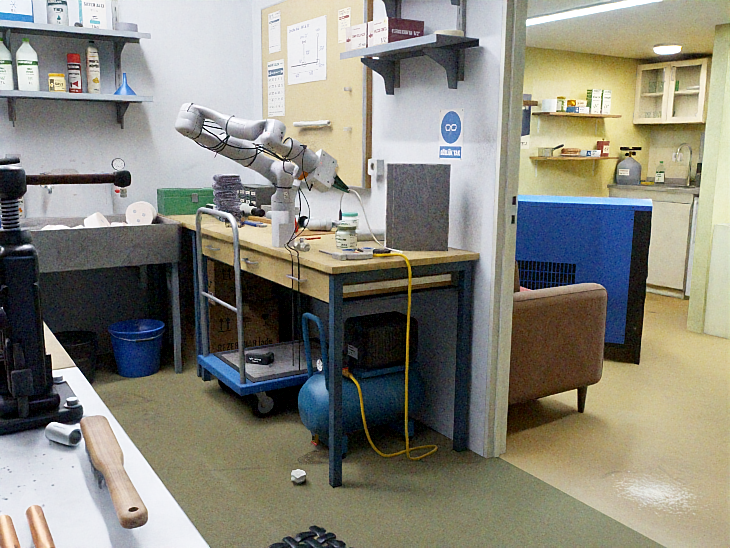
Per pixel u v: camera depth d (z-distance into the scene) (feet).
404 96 9.834
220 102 13.758
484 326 8.837
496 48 8.233
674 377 12.289
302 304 12.639
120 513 1.965
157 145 13.243
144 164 13.171
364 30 9.354
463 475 8.557
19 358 2.761
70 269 10.900
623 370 12.646
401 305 10.344
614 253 12.828
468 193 8.874
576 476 8.561
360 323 9.124
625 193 19.758
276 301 13.011
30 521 2.085
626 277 12.821
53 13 11.496
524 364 9.508
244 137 7.982
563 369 9.960
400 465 8.807
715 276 14.922
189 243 13.872
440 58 8.579
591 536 7.246
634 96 20.182
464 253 8.707
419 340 10.040
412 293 8.531
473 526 7.413
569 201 13.267
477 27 8.473
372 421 9.170
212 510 7.683
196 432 9.748
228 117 8.008
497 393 8.907
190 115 8.044
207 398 11.049
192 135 8.133
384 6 10.050
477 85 8.561
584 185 19.653
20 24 11.050
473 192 8.792
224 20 13.546
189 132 8.080
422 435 9.724
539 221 13.217
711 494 8.151
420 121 9.576
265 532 7.259
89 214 12.790
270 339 13.074
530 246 13.353
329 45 11.131
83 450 2.660
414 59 9.569
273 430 9.842
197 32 13.309
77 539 2.064
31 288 2.819
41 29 11.732
